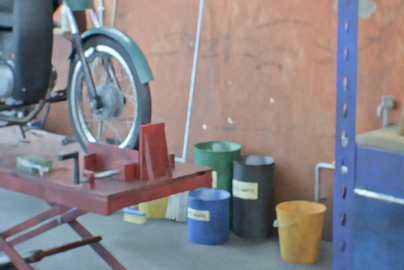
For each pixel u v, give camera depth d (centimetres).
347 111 192.2
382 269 473.5
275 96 739.0
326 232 724.1
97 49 557.4
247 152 759.6
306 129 725.6
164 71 801.0
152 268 674.2
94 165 562.1
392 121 683.1
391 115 683.1
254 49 746.1
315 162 723.8
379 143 188.3
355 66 186.5
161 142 547.4
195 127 787.6
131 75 544.1
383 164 185.3
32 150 603.2
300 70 723.6
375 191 471.5
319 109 717.2
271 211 733.7
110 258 606.2
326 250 708.1
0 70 594.5
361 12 689.0
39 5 567.3
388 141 189.8
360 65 693.6
